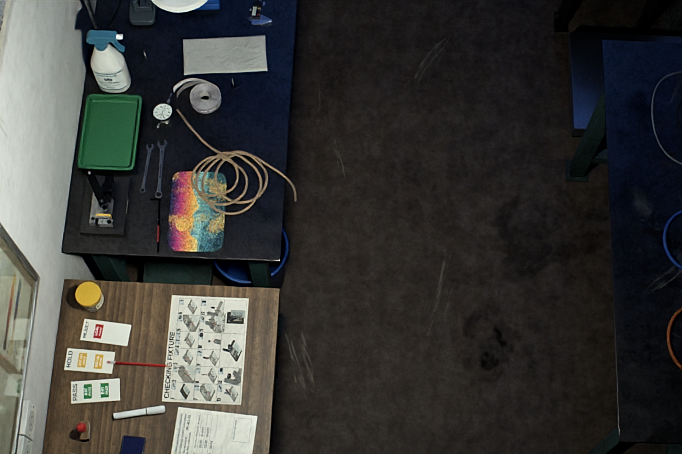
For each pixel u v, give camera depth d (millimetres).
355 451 3829
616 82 3392
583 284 4031
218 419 3083
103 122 3317
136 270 4060
